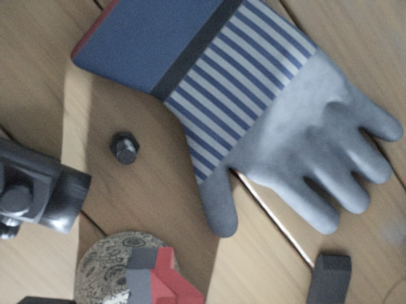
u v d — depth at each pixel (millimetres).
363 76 351
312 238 372
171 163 334
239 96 309
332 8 335
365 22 342
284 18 311
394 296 402
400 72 357
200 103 304
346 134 337
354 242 381
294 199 336
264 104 317
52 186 270
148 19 292
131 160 294
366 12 341
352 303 394
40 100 306
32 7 293
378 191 376
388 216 383
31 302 119
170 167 335
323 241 375
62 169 282
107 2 302
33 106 306
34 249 327
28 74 301
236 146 322
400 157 373
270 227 362
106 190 329
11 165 260
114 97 316
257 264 367
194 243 351
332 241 377
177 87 306
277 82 313
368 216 379
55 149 315
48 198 269
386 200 379
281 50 309
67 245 331
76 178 281
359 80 351
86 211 329
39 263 330
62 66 305
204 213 348
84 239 333
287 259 371
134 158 294
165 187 337
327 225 351
